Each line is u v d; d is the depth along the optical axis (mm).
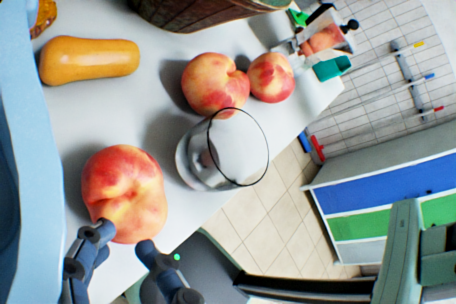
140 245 170
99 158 195
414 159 1301
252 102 448
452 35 1020
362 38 1557
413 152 1378
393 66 1502
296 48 482
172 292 144
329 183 1804
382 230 1655
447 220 1228
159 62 337
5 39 51
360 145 1999
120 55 249
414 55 1339
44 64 186
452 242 358
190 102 327
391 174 1441
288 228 1826
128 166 199
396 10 1250
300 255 1854
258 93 417
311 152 2238
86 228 136
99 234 139
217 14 294
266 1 363
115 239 196
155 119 315
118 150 205
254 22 533
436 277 346
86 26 266
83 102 253
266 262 1604
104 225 149
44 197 58
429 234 419
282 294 885
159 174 224
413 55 1345
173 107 337
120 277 236
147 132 303
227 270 1082
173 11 292
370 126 1863
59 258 56
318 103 629
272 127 468
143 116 304
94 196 188
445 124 1347
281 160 1950
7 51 52
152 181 213
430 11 1056
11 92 54
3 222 159
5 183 170
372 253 1802
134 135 291
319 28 425
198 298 144
